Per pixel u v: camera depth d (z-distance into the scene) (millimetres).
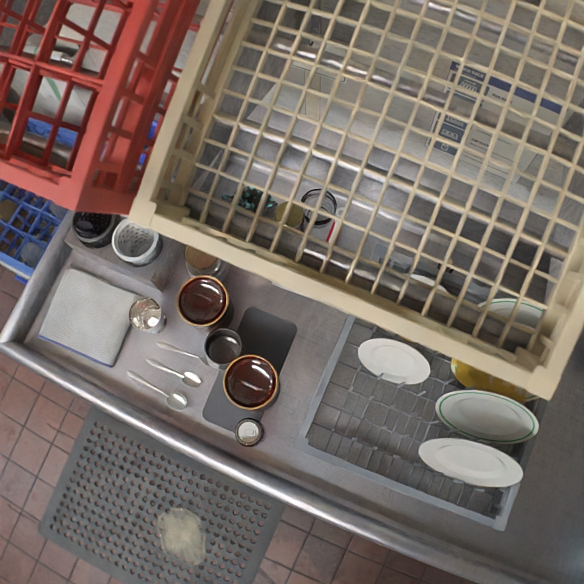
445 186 595
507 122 584
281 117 1246
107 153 539
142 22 481
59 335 1301
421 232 1344
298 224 1218
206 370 1274
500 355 591
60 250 1325
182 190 660
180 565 1925
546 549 1116
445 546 1132
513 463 991
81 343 1293
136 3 479
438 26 578
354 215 1368
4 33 867
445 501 1072
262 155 1358
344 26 895
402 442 1207
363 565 1909
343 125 1195
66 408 2128
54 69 529
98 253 1263
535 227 1154
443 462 1130
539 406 1116
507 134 575
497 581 1045
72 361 1294
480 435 1166
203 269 1269
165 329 1307
